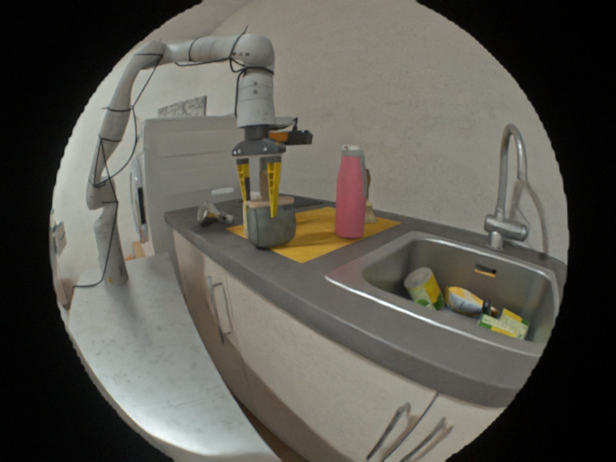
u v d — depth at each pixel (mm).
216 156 1044
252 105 400
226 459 186
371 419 316
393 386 273
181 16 924
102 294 507
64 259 1239
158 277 649
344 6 693
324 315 312
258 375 593
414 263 619
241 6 1150
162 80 1599
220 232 634
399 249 540
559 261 393
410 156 760
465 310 470
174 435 199
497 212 501
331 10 747
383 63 711
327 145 1002
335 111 927
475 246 537
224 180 1105
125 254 1810
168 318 470
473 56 446
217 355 861
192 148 947
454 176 666
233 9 1177
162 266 724
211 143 1005
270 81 402
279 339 450
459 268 554
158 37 1183
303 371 419
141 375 295
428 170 727
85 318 379
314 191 1116
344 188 548
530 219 494
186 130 901
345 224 572
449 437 205
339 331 298
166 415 233
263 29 1086
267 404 626
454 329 253
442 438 214
